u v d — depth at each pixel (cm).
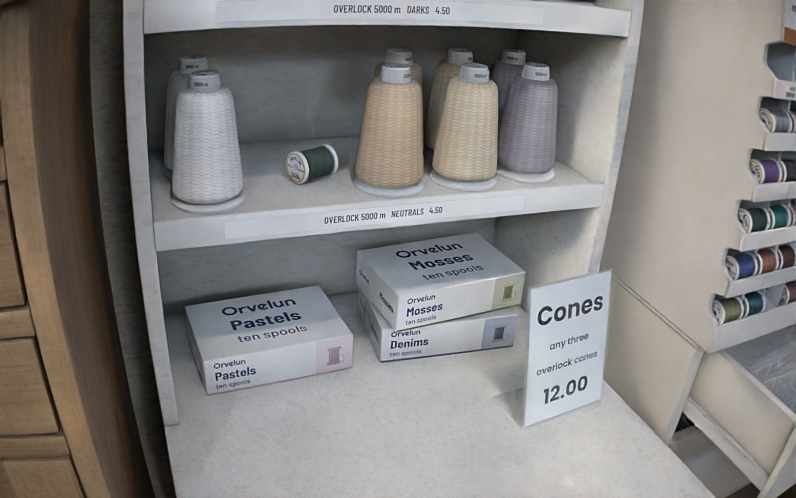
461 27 77.0
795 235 70.2
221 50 68.6
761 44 59.2
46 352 34.2
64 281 36.8
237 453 60.1
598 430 65.9
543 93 65.0
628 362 87.3
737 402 71.7
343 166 68.9
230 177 56.7
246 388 68.7
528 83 65.1
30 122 28.9
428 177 67.6
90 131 63.3
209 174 55.4
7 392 34.2
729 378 73.1
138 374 82.7
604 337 67.5
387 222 60.9
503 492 57.9
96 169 68.8
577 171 72.5
